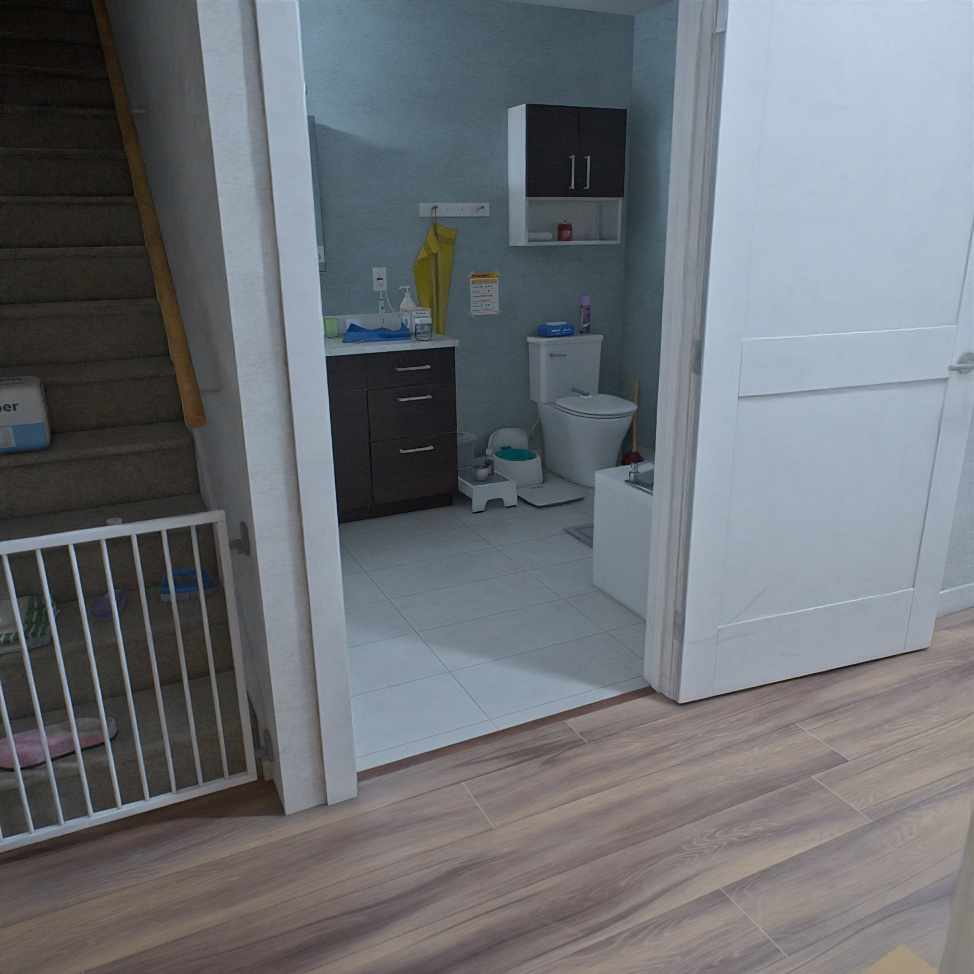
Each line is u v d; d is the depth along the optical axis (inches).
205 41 57.12
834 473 91.97
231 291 62.43
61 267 114.97
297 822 76.50
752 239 79.65
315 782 77.95
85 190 130.71
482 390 180.30
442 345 149.39
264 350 64.72
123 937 64.23
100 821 73.94
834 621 98.45
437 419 153.91
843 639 99.89
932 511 98.63
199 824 76.43
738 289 80.45
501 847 73.04
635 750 86.35
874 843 72.89
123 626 83.38
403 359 147.66
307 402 66.83
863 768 82.98
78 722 77.00
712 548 88.84
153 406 106.54
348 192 156.11
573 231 178.88
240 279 62.47
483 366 178.78
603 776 82.32
